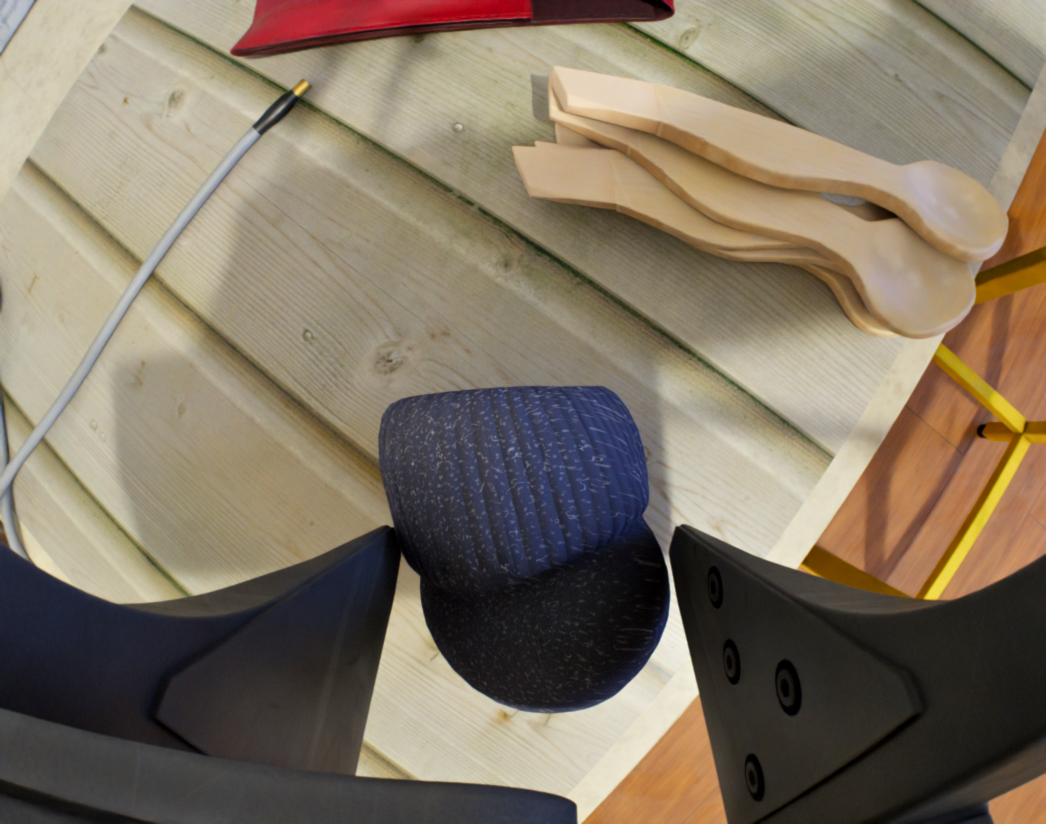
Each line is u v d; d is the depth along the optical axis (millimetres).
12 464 190
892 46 176
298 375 191
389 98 192
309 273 192
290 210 193
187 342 196
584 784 180
